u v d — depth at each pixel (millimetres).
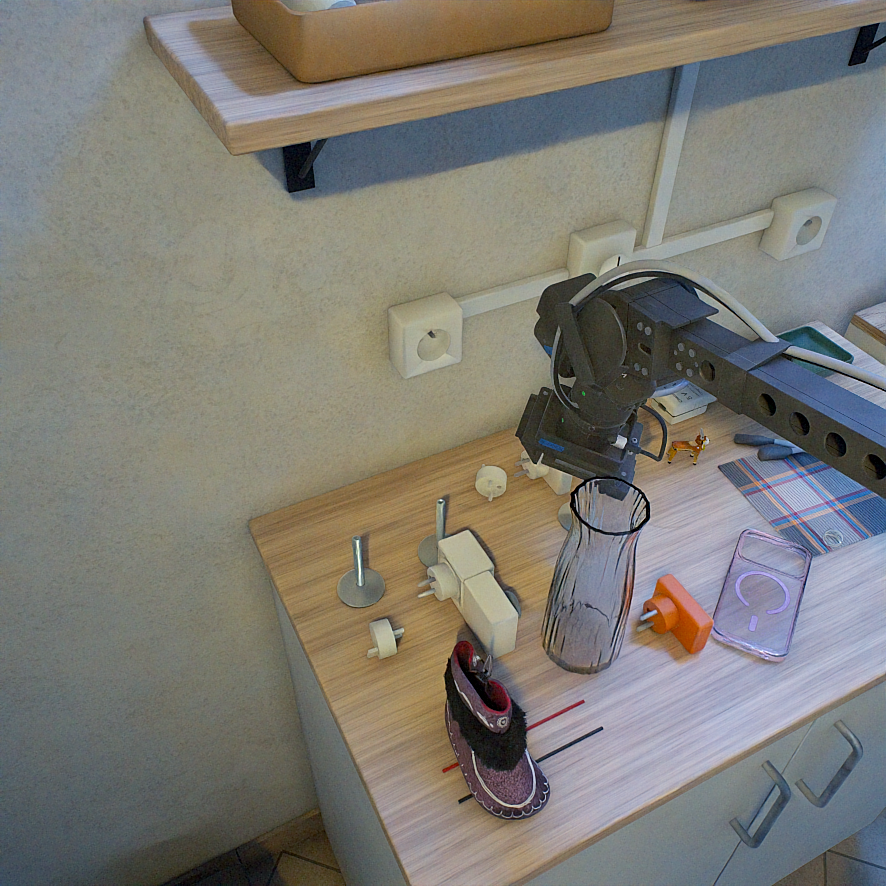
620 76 568
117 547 891
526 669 817
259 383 842
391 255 819
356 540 835
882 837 1541
